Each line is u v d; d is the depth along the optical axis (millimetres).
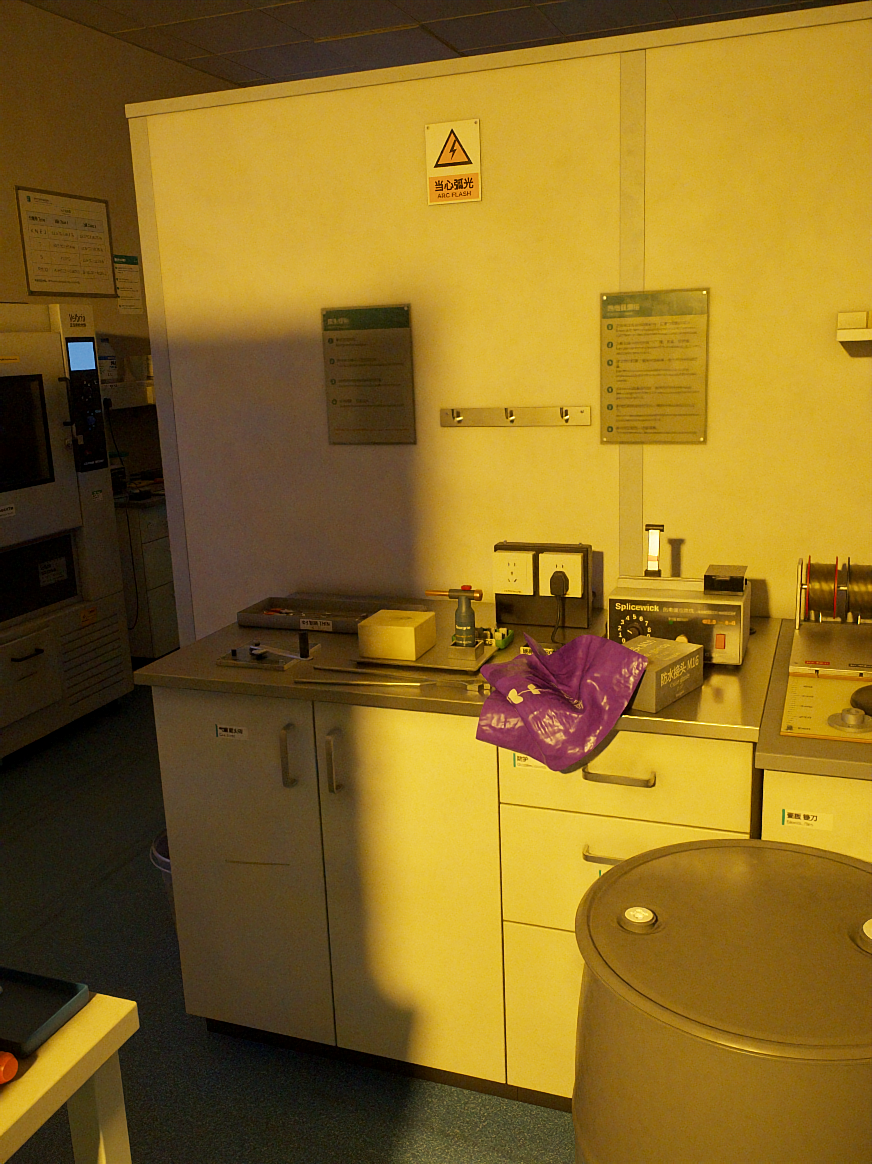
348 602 2347
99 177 5297
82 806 3439
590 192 2128
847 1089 1076
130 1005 931
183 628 2730
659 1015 1127
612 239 2133
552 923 1839
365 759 1898
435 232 2259
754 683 1792
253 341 2472
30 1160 1937
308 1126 1994
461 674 1902
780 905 1327
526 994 1891
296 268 2391
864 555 2101
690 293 2100
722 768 1666
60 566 3976
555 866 1811
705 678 1827
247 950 2099
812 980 1173
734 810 1675
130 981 2474
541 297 2211
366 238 2317
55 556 3949
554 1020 1883
